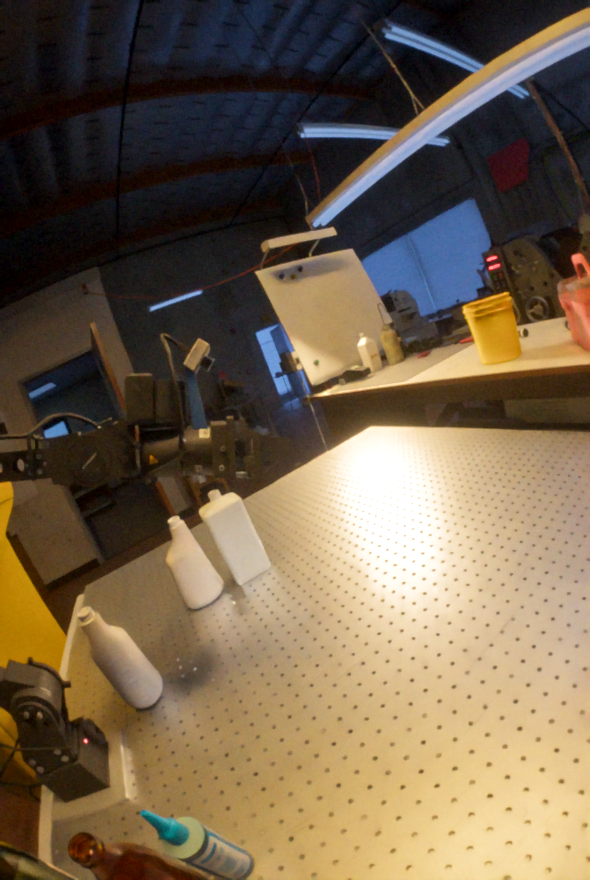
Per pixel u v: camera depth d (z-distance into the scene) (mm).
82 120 3408
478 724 278
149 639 660
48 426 7289
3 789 846
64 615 2609
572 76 2230
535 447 756
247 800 287
